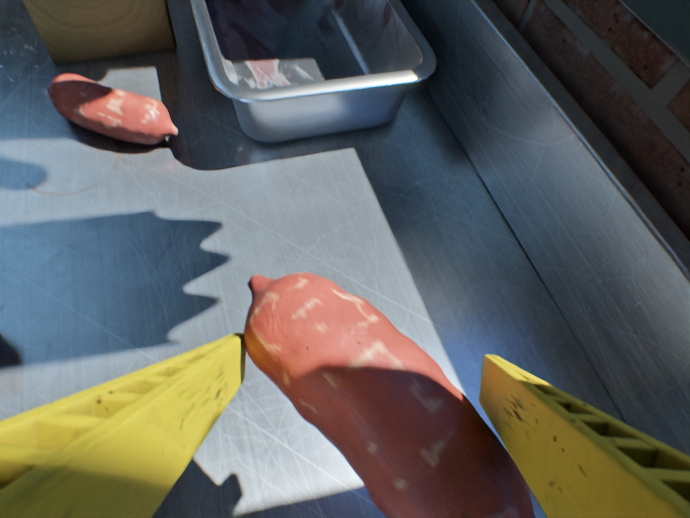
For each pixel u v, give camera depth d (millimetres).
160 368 95
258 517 235
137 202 330
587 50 285
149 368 94
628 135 269
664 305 236
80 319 280
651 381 254
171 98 389
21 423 62
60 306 283
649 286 242
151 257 308
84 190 330
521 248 343
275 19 462
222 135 372
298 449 255
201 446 250
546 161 297
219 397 114
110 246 309
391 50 392
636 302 253
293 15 468
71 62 398
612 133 279
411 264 326
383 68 409
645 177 264
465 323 306
